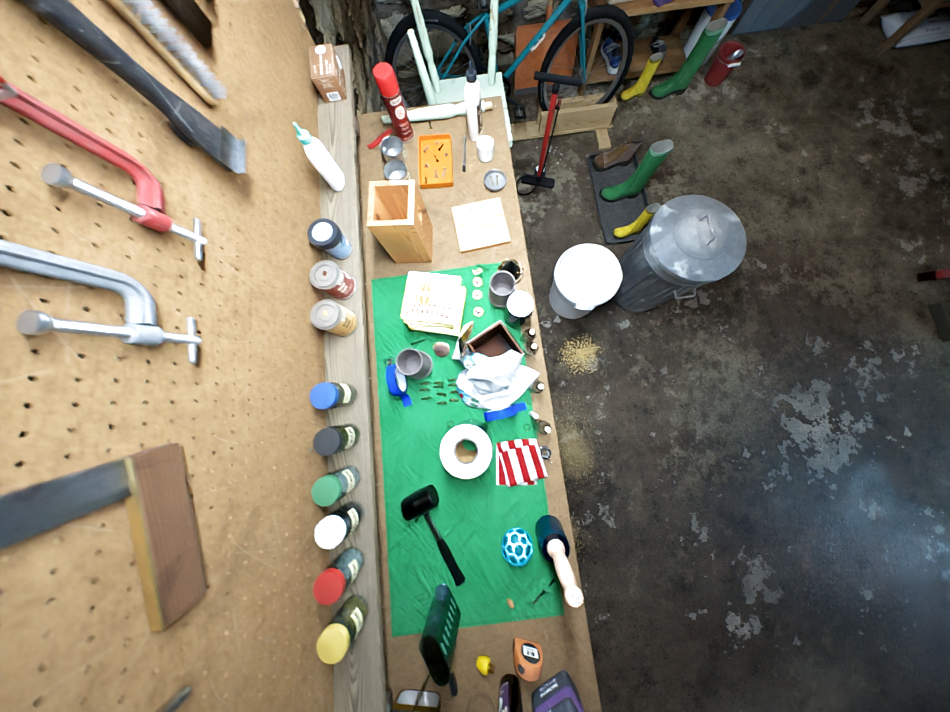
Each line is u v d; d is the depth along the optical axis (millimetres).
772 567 1502
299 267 587
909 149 1899
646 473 1597
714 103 2000
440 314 731
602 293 1638
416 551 740
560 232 1862
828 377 1661
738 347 1704
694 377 1681
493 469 770
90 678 240
